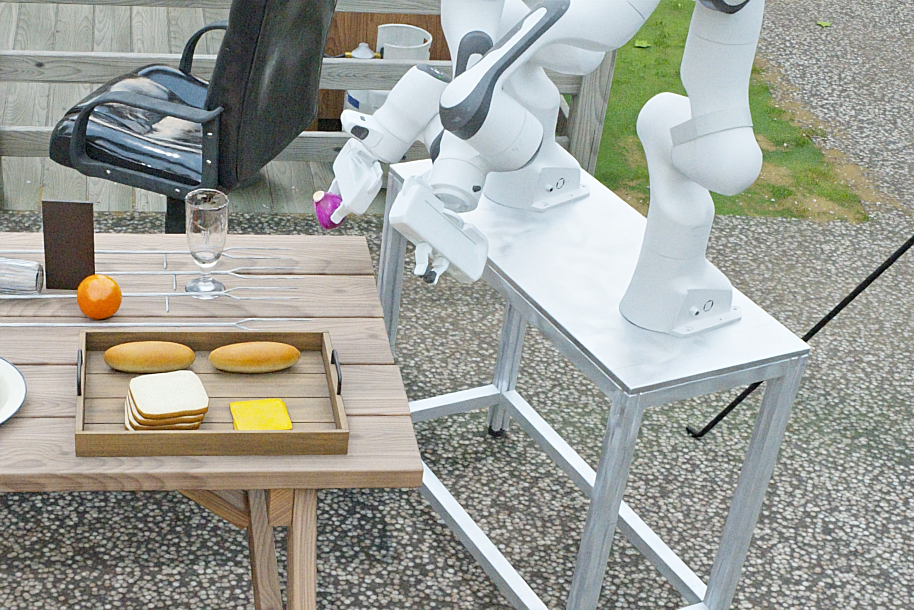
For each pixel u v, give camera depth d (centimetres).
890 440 387.0
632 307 272.8
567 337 270.4
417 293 429.0
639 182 496.5
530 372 400.4
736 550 298.2
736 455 376.9
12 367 247.9
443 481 360.0
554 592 330.9
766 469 287.0
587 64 285.1
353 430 244.1
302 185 477.1
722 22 238.8
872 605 334.9
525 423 359.9
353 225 458.6
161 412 234.0
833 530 355.5
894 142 536.1
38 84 523.9
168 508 344.7
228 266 283.1
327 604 322.7
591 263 289.8
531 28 227.6
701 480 367.5
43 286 272.9
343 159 285.9
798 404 397.2
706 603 309.6
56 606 316.3
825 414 394.3
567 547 343.6
